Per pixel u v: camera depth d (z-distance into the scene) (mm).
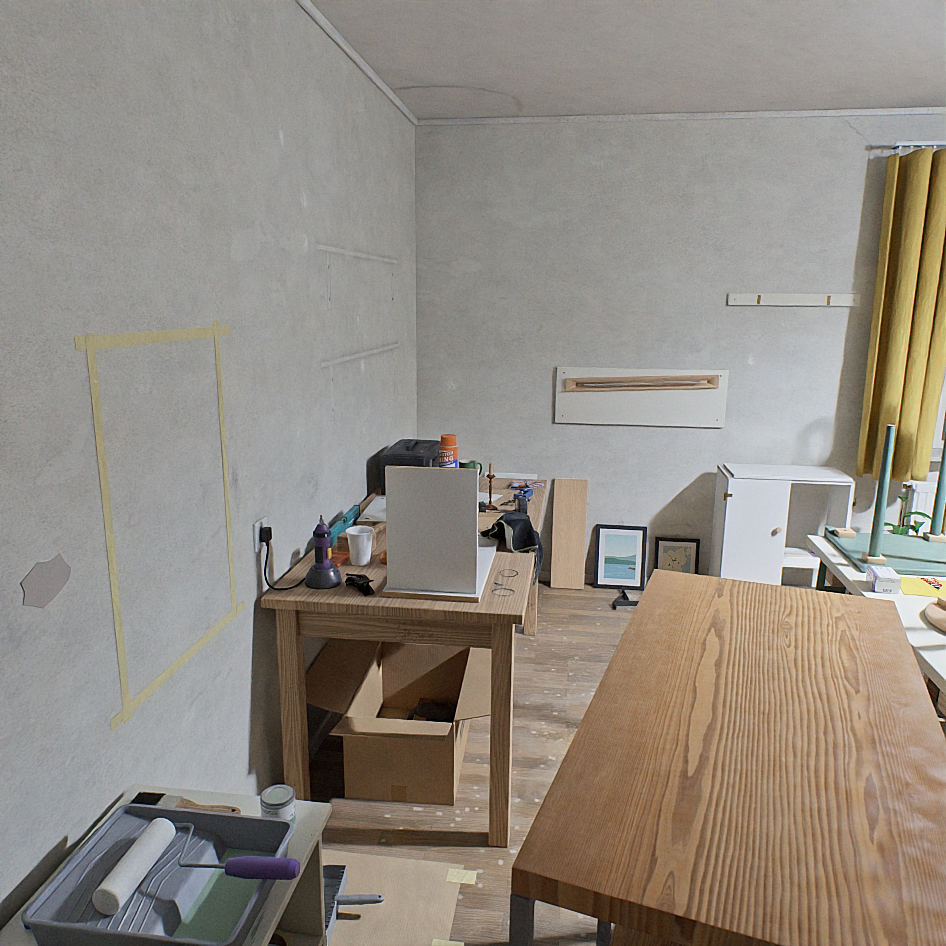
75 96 1340
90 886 1235
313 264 2565
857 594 2303
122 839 1340
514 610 2106
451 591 2181
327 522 2818
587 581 4394
